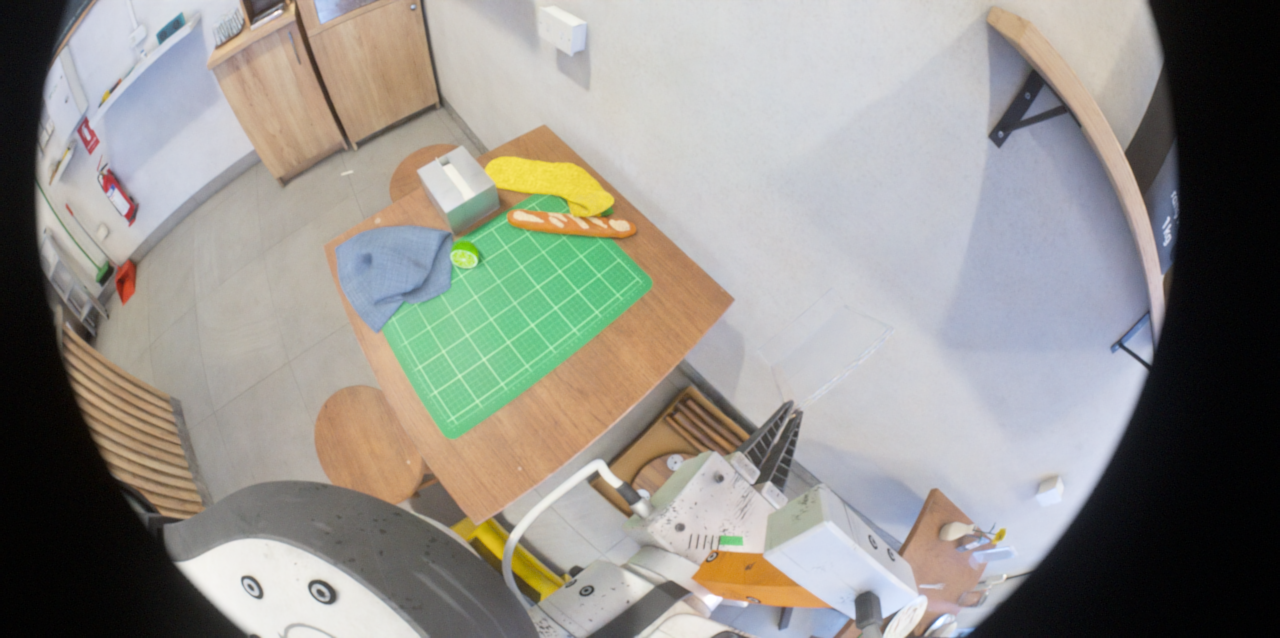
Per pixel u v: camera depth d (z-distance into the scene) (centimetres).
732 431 100.9
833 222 47.3
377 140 166.9
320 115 134.7
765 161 52.7
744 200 59.9
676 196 73.8
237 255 108.3
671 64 57.8
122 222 58.2
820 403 65.9
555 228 65.8
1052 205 17.3
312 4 97.6
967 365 32.2
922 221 35.0
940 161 30.3
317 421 51.1
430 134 173.8
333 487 5.1
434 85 172.6
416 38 147.0
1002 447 23.3
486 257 62.3
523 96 105.2
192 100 89.6
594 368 52.4
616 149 82.1
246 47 85.6
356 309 51.1
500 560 56.3
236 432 60.2
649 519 13.5
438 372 47.8
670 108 63.1
